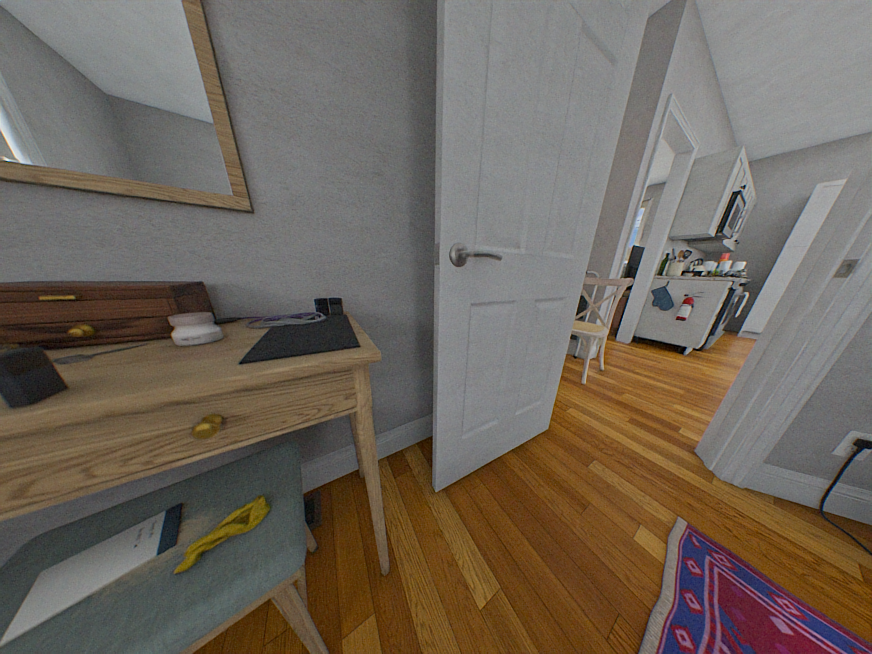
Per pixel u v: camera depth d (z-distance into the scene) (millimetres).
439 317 595
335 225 641
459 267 579
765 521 778
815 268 733
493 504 809
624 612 558
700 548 687
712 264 2941
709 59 1760
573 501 828
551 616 548
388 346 856
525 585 601
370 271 734
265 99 495
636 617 550
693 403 1501
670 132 1880
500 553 668
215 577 298
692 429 1242
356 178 635
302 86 521
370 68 579
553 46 526
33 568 301
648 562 657
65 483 238
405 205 733
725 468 923
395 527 728
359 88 579
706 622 540
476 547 681
